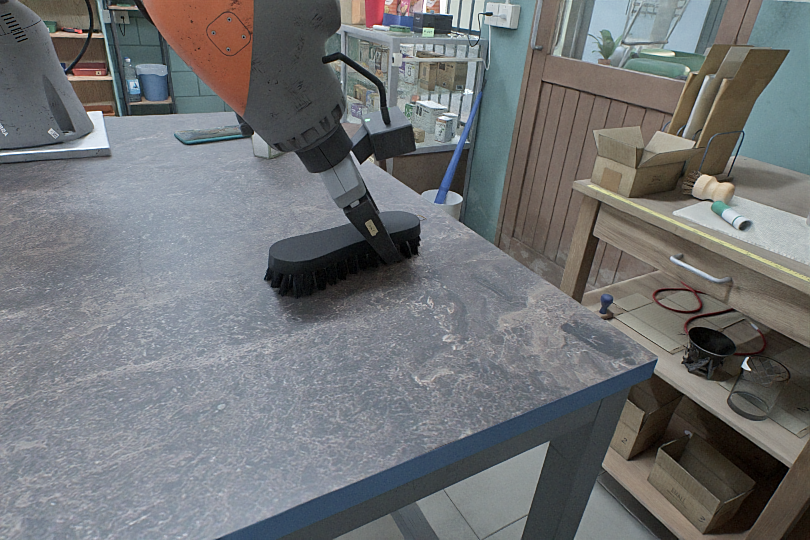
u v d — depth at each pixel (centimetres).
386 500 40.3
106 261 59.2
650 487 126.5
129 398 40.9
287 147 52.0
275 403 41.5
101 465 35.3
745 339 125.4
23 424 37.9
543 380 46.3
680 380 110.0
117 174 83.5
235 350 46.9
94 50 390.6
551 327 53.7
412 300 56.5
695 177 111.8
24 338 46.4
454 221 76.3
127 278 56.3
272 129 50.2
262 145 94.9
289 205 77.3
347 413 41.1
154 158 91.6
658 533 130.1
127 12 387.6
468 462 43.8
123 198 75.2
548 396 44.5
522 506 134.2
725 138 118.3
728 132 116.7
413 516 104.9
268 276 57.6
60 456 35.7
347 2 246.3
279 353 47.0
